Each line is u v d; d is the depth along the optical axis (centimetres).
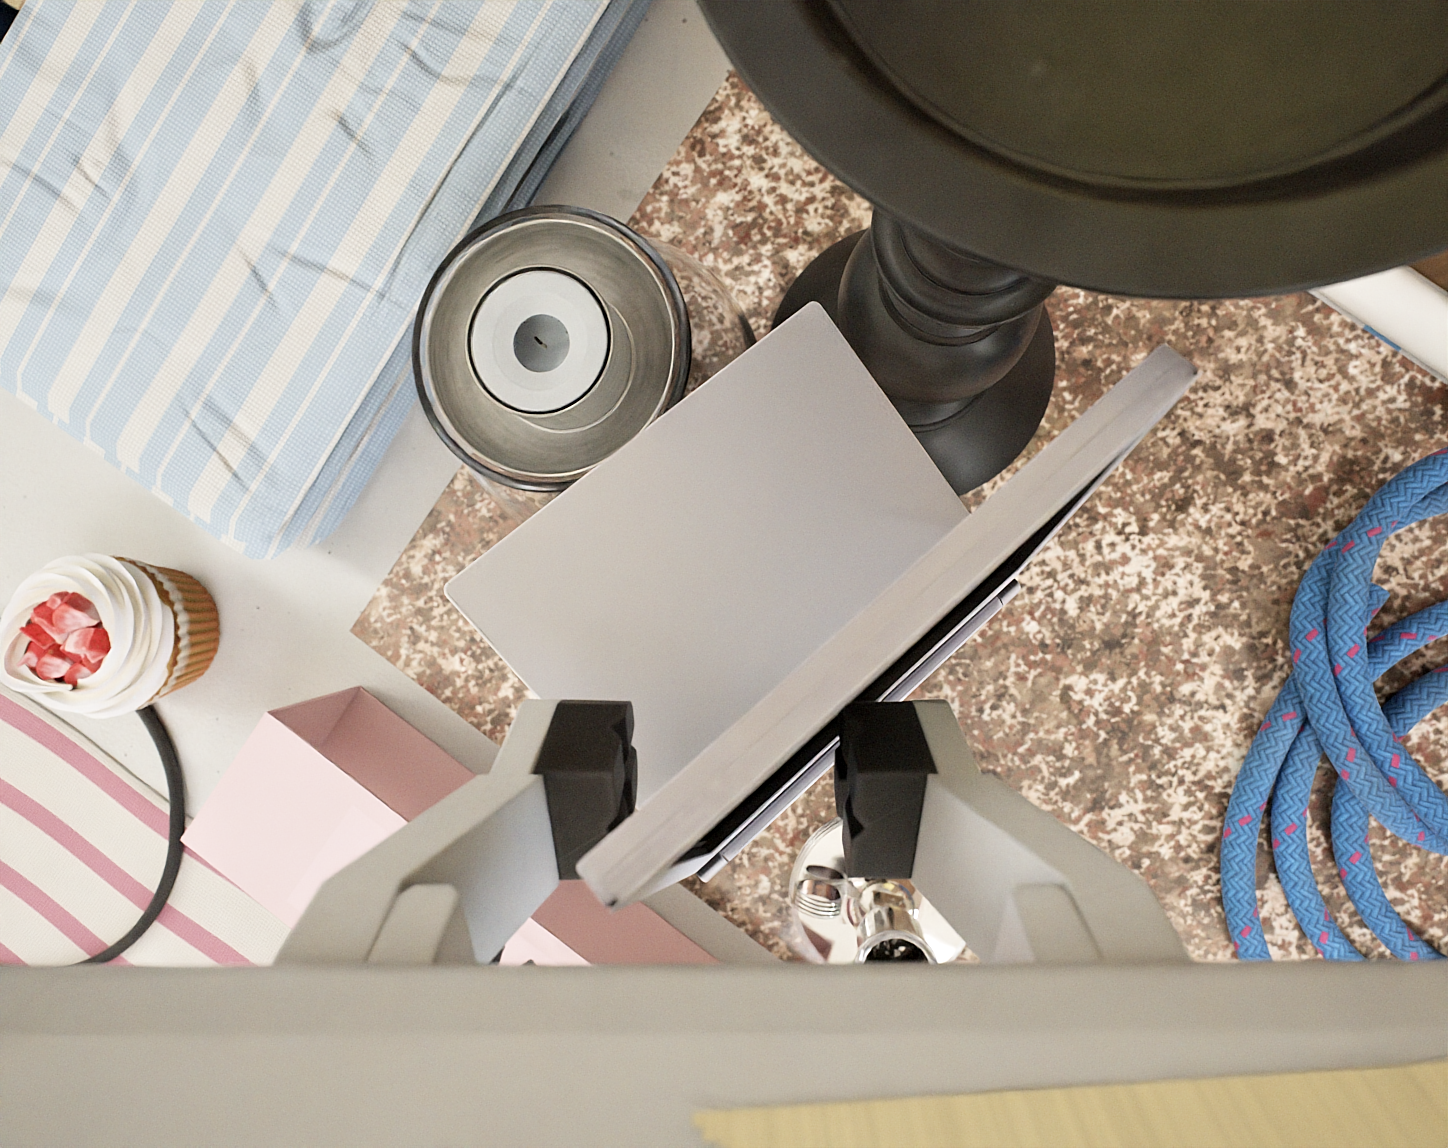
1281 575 28.4
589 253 21.7
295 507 29.1
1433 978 5.5
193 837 27.2
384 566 32.0
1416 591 28.0
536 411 20.4
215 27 27.8
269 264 27.9
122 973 5.5
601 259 21.7
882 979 5.5
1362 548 26.1
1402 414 27.8
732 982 5.4
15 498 33.6
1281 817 27.9
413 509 31.8
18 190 28.7
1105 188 7.2
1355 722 26.5
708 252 30.0
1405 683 28.1
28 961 34.3
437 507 31.5
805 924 30.3
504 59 26.7
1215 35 7.4
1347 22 7.3
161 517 32.9
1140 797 29.2
